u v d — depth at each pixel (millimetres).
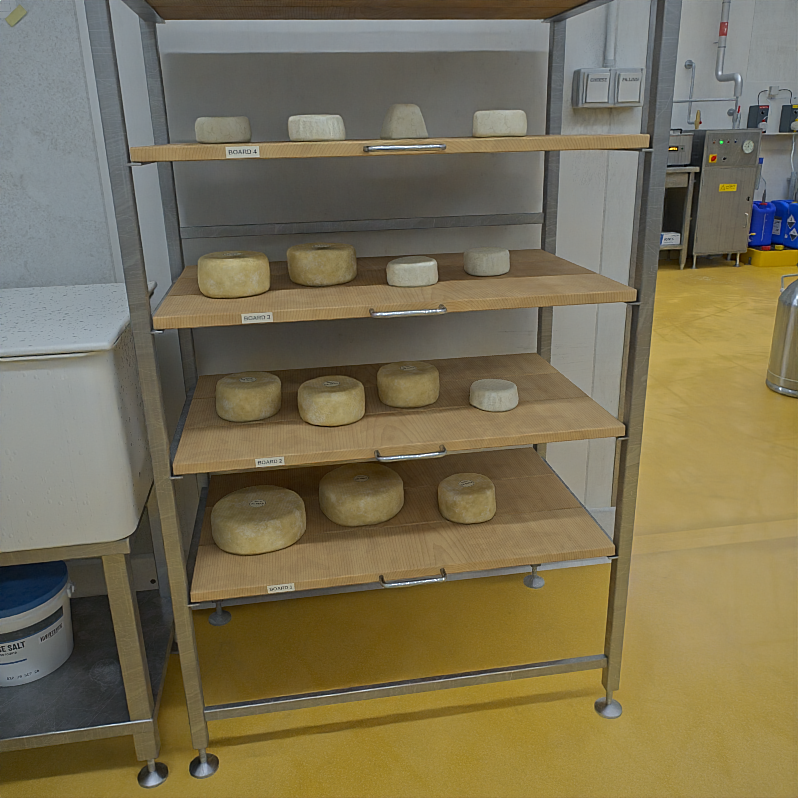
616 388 2052
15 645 1491
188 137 1672
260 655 1845
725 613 1963
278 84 1666
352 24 1651
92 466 1226
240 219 1747
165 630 1690
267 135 1697
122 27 1581
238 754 1551
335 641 1889
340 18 1550
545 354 1876
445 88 1726
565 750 1542
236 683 1752
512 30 1709
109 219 1700
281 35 1635
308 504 1694
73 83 1600
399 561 1460
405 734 1592
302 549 1511
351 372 1762
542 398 1563
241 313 1224
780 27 6711
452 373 1737
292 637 1908
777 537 2317
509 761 1518
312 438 1384
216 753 1555
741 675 1740
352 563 1457
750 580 2102
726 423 3211
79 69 1594
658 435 3103
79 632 1690
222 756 1547
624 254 1930
